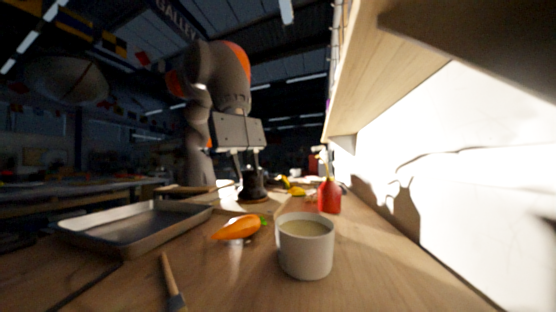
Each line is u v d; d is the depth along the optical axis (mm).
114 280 162
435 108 199
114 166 6923
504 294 122
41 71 2792
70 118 5697
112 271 174
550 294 96
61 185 995
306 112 12352
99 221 314
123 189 2452
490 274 134
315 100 10257
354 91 251
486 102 136
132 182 1161
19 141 4586
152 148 5058
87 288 147
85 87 3147
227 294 147
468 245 155
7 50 4356
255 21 4497
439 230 196
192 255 213
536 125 103
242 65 322
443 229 189
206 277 170
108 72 6855
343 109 338
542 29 84
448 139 180
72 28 2058
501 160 111
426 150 219
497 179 113
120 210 355
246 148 328
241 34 5313
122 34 4810
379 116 385
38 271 171
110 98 6958
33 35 2820
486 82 135
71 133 5724
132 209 381
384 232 274
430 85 206
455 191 172
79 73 2851
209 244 245
